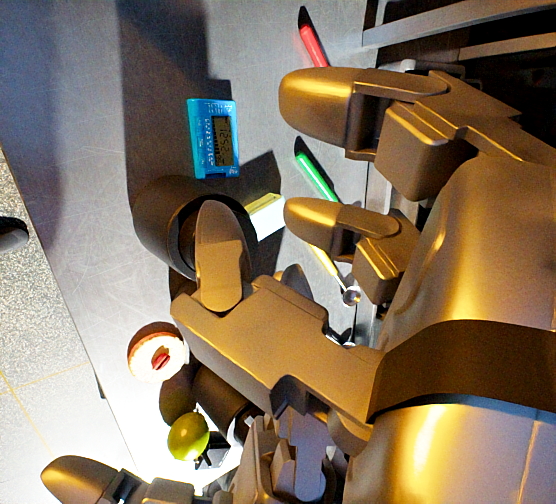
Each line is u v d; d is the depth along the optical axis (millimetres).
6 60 245
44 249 309
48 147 281
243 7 328
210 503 178
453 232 60
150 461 489
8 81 251
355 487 60
